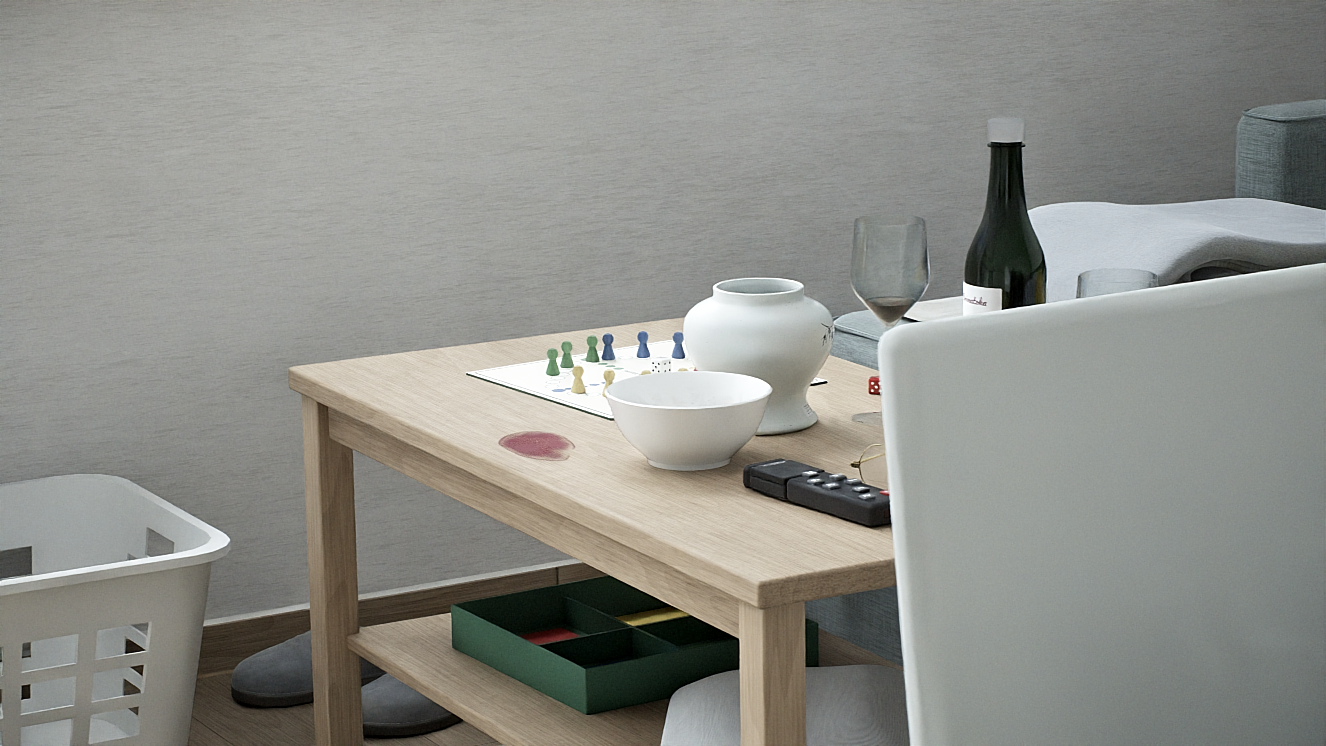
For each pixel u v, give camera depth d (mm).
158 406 3828
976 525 1337
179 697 3479
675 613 3503
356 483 3974
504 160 3996
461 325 4007
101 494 3736
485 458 3029
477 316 4016
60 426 3773
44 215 3719
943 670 1331
